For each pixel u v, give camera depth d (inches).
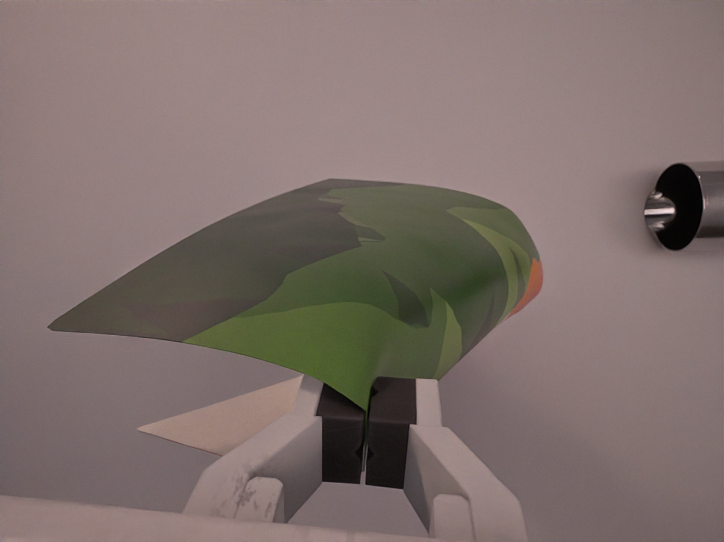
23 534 2.39
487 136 13.73
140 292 5.53
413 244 6.76
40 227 15.56
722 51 12.91
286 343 4.26
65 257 15.48
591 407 13.60
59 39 15.28
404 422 3.73
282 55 14.40
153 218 15.06
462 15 13.72
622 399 13.49
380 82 14.06
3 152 15.64
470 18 13.69
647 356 13.37
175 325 4.71
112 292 5.68
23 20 15.41
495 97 13.67
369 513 14.49
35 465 15.84
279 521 3.06
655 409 13.39
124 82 15.05
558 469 13.76
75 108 15.28
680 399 13.30
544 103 13.51
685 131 13.08
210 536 2.43
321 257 5.73
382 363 4.47
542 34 13.46
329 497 14.63
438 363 6.06
